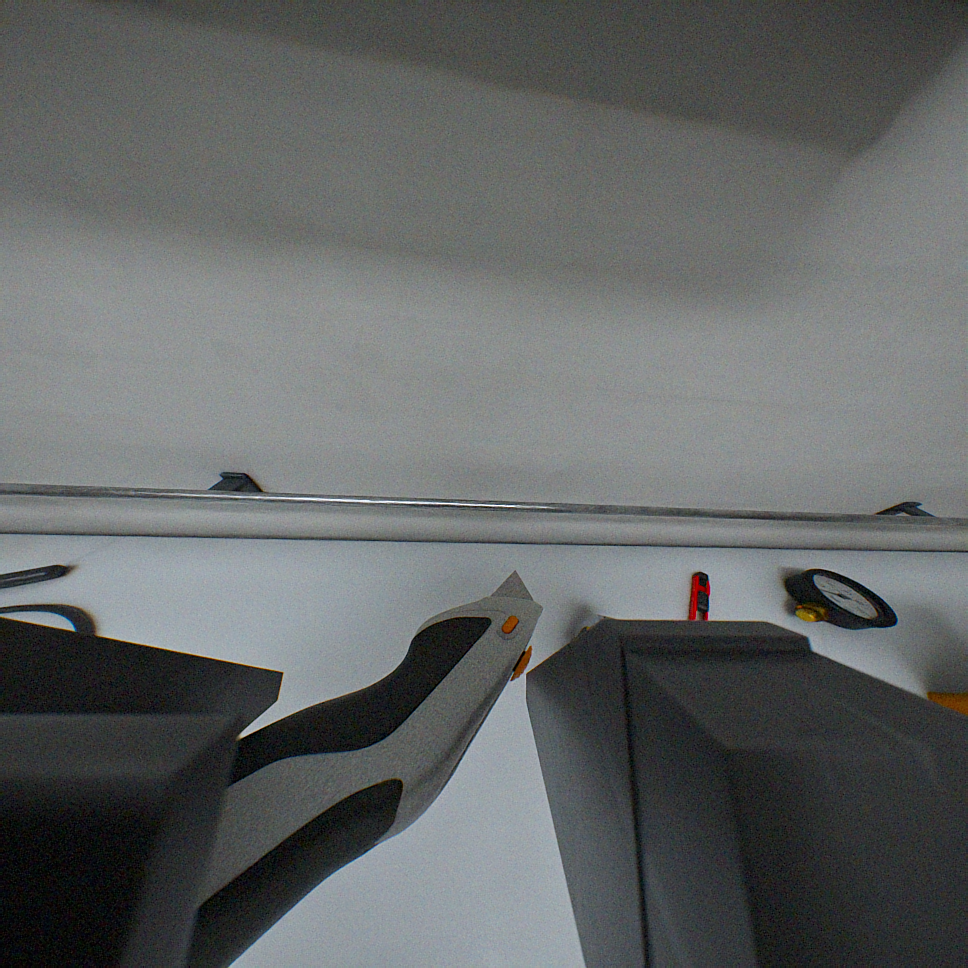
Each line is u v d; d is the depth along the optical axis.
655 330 0.120
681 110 0.074
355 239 0.093
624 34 0.065
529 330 0.118
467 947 0.108
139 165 0.078
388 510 0.235
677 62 0.068
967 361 0.137
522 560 0.271
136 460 0.176
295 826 0.055
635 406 0.153
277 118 0.073
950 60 0.069
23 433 0.156
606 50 0.066
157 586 0.214
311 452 0.175
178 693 0.059
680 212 0.090
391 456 0.180
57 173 0.079
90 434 0.158
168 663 0.057
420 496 0.219
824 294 0.110
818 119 0.075
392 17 0.062
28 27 0.062
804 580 0.258
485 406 0.150
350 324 0.114
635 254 0.098
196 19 0.062
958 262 0.103
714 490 0.225
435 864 0.123
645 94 0.071
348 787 0.061
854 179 0.085
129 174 0.080
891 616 0.231
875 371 0.140
